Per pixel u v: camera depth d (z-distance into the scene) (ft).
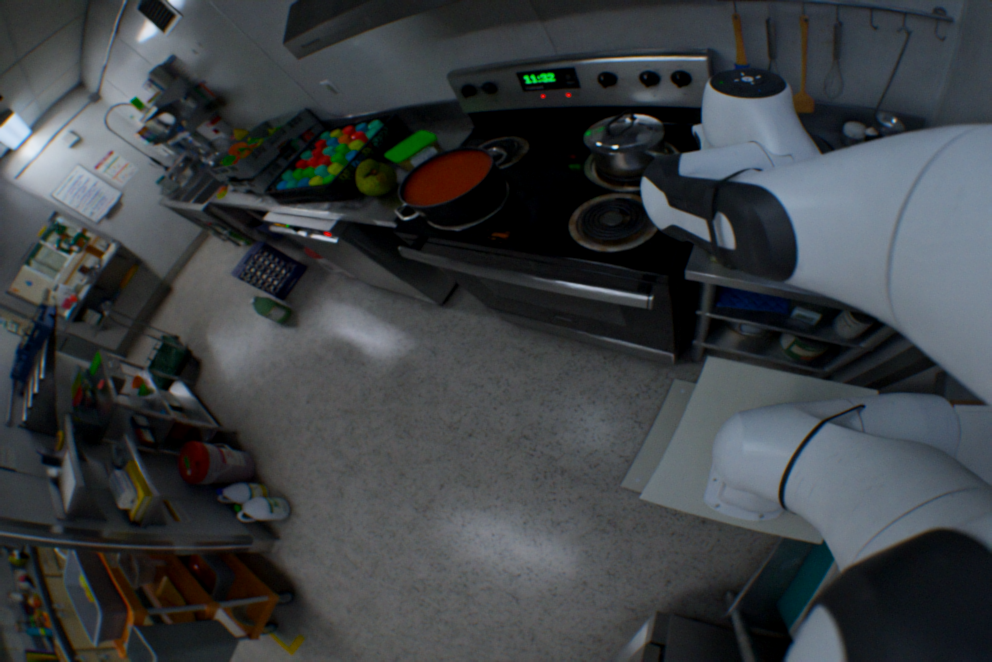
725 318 2.966
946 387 1.208
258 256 8.479
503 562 3.865
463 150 3.409
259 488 5.678
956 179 0.200
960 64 1.083
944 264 0.212
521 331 5.891
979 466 0.854
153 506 3.565
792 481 0.696
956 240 0.197
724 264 0.670
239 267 7.968
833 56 1.684
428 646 3.221
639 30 2.454
